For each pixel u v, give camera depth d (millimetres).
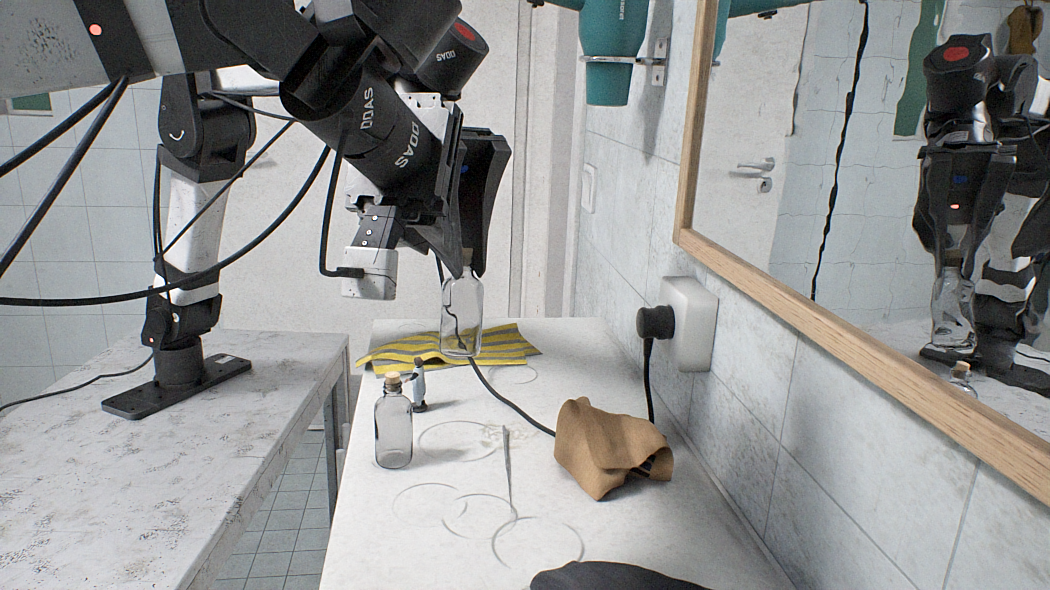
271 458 842
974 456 394
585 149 1352
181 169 821
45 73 352
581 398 792
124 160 2404
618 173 1121
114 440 843
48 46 349
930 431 429
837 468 526
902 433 454
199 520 703
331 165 2309
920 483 438
